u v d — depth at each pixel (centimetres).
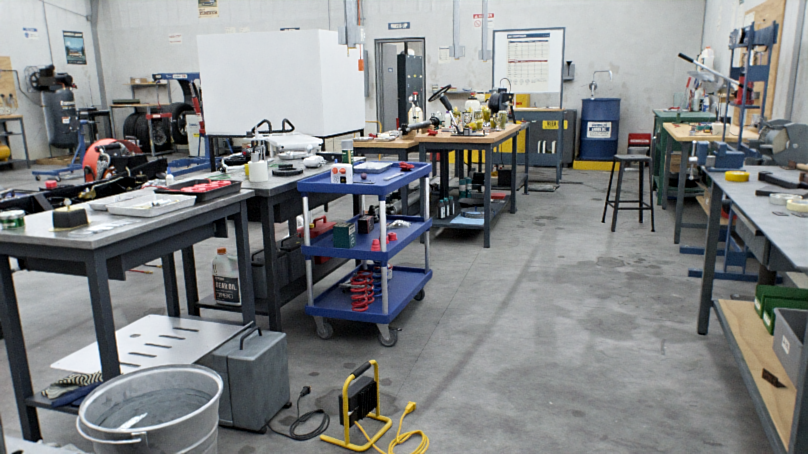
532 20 941.9
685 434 231.5
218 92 644.9
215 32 1124.8
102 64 1201.9
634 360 292.6
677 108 750.7
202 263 463.0
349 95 666.9
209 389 137.3
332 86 626.5
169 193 256.4
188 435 120.2
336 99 637.2
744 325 278.9
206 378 137.8
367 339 321.6
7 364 299.8
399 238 330.4
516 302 371.1
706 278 312.1
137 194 273.4
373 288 340.5
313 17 1055.8
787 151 313.9
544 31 743.9
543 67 753.9
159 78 839.4
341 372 285.6
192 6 1128.1
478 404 255.4
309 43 597.4
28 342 325.2
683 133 496.6
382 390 268.3
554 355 299.3
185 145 1204.6
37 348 317.5
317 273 362.9
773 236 168.8
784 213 195.1
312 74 604.0
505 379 276.3
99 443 117.6
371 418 246.2
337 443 227.5
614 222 534.9
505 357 298.1
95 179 659.2
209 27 1126.4
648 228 546.2
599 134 888.1
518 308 361.3
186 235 252.2
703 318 317.2
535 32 747.5
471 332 328.2
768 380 226.8
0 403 262.9
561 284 402.0
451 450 224.0
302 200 303.5
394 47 1104.6
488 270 434.1
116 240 203.0
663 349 303.8
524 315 350.5
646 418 242.8
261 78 624.0
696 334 320.8
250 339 244.5
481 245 499.8
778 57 440.5
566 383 271.7
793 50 404.2
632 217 589.9
